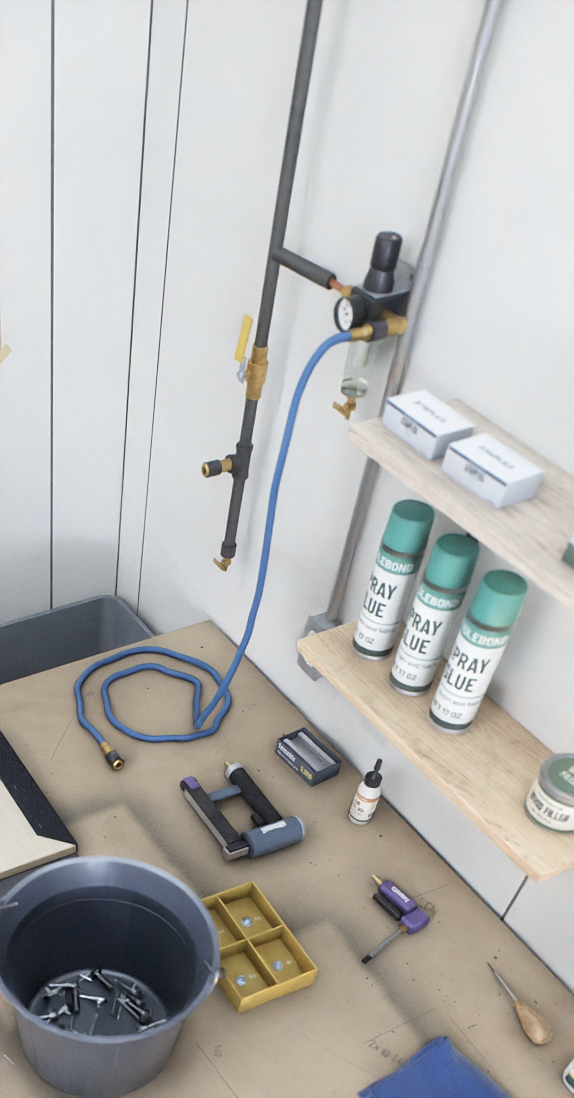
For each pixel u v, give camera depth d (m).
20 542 2.281
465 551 1.367
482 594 1.332
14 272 1.847
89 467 2.225
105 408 2.138
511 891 1.676
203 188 1.699
